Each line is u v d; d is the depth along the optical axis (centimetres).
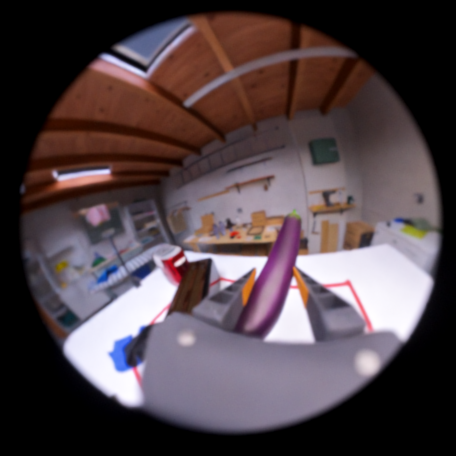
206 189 201.5
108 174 97.9
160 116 64.7
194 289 32.5
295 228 12.9
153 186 264.2
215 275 44.9
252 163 146.5
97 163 56.4
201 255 85.9
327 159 85.3
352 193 93.7
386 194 41.0
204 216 215.3
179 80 32.9
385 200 44.0
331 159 82.6
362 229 77.6
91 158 47.5
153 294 45.1
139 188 222.0
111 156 71.5
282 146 114.4
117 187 146.2
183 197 236.0
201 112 81.3
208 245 255.9
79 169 49.4
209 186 196.3
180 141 126.1
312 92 44.9
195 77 34.4
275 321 6.5
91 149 41.6
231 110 87.8
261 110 91.0
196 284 35.7
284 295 8.0
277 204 156.7
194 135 125.3
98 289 40.0
